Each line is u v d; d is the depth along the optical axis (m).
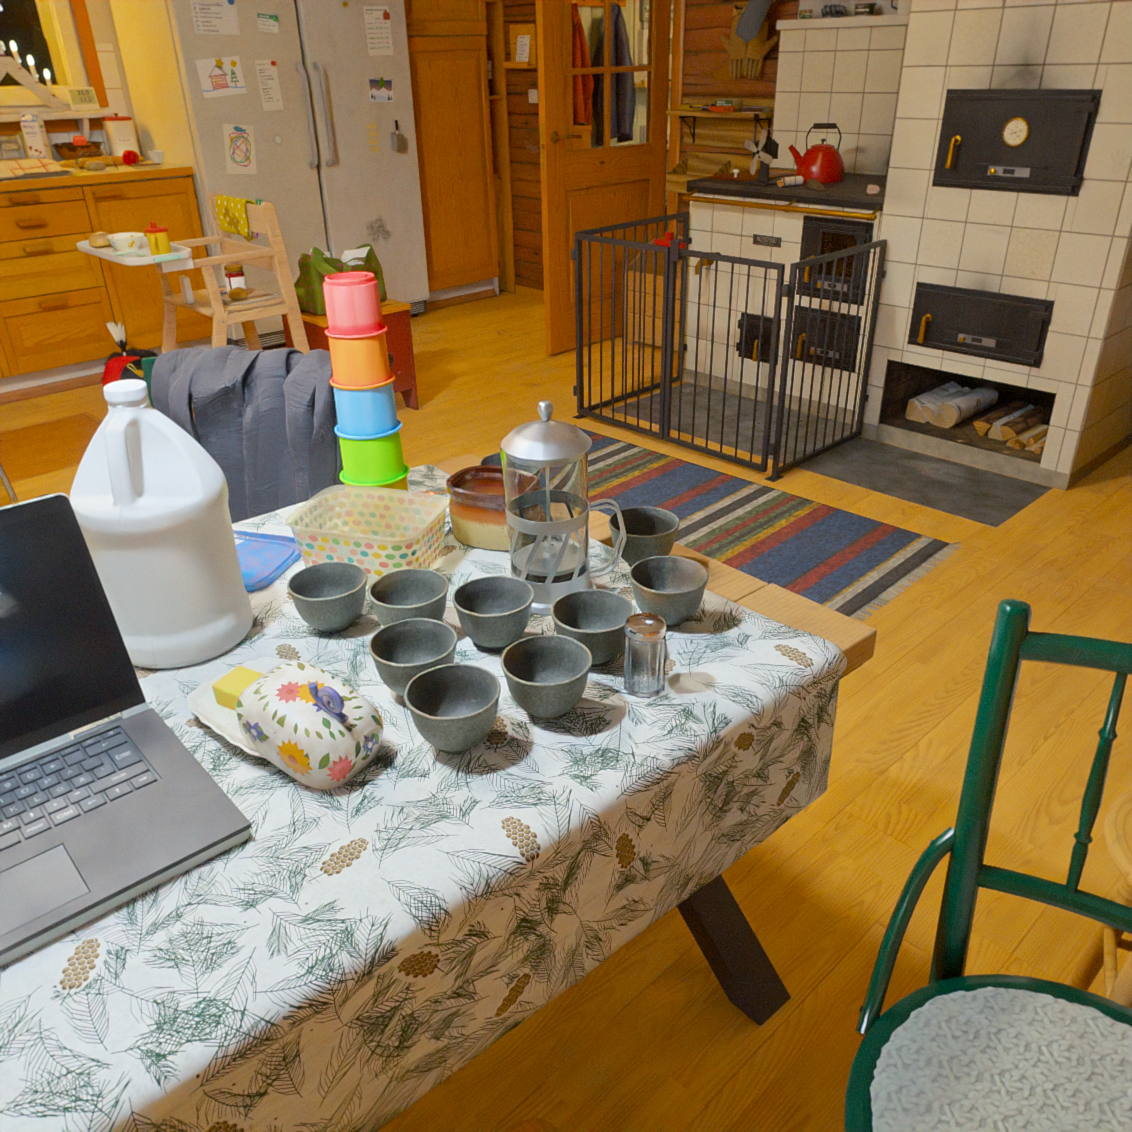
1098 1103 0.908
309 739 0.875
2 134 4.443
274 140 4.656
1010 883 1.004
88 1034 0.676
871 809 1.942
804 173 3.897
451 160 5.496
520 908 0.843
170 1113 0.652
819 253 3.729
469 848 0.819
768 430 3.336
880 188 3.705
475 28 5.331
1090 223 2.967
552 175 4.477
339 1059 0.756
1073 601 2.647
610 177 4.734
